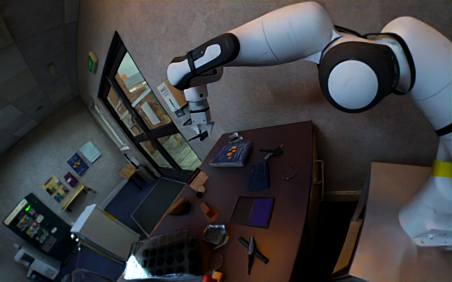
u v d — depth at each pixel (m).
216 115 1.002
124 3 0.651
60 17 0.694
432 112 0.085
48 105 1.781
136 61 0.997
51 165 2.046
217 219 0.483
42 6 0.428
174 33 0.710
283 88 0.672
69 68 1.585
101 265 1.318
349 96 0.137
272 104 0.759
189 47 0.740
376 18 0.266
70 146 2.528
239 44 0.235
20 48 0.509
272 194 0.466
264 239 0.346
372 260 0.197
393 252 0.170
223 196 0.568
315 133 0.736
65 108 2.451
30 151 1.630
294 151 0.576
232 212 0.482
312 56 0.207
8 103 0.737
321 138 0.734
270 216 0.393
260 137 0.788
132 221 2.043
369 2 0.245
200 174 0.703
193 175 0.681
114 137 3.382
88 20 0.884
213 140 1.199
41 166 1.824
